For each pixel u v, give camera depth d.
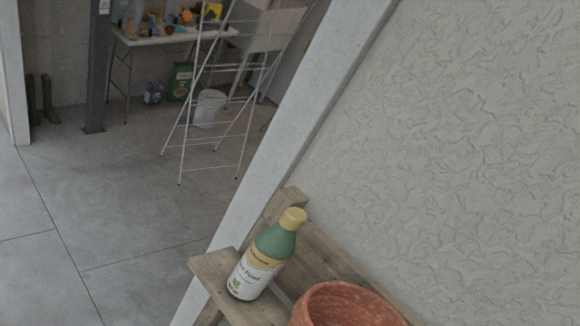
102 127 3.515
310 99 0.570
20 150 3.214
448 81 0.428
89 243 2.573
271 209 0.641
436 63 0.433
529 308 0.420
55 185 2.945
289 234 0.538
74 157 3.197
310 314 0.568
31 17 3.004
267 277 0.601
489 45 0.389
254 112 3.889
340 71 0.517
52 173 3.039
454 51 0.416
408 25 0.447
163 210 2.835
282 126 0.631
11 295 2.263
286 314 0.661
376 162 0.526
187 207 2.874
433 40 0.430
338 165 0.579
